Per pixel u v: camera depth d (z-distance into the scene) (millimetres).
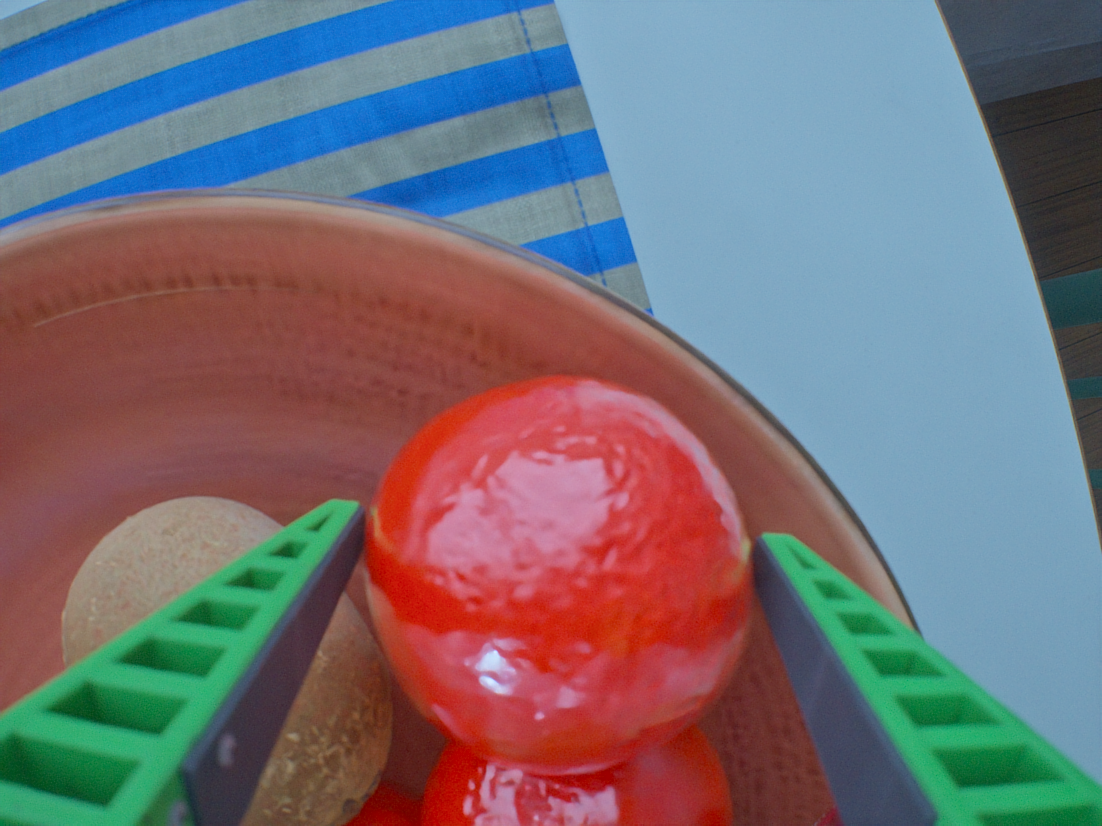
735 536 91
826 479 122
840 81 178
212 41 167
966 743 59
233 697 60
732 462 130
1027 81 891
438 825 112
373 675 119
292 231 121
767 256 176
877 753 61
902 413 178
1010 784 59
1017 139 970
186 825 52
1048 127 975
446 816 110
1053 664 180
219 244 123
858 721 66
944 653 178
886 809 57
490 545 80
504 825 103
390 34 170
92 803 52
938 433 178
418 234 119
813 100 178
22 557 148
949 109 180
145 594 112
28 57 164
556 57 173
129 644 65
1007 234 181
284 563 85
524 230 171
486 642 79
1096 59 857
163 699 59
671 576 81
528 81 172
